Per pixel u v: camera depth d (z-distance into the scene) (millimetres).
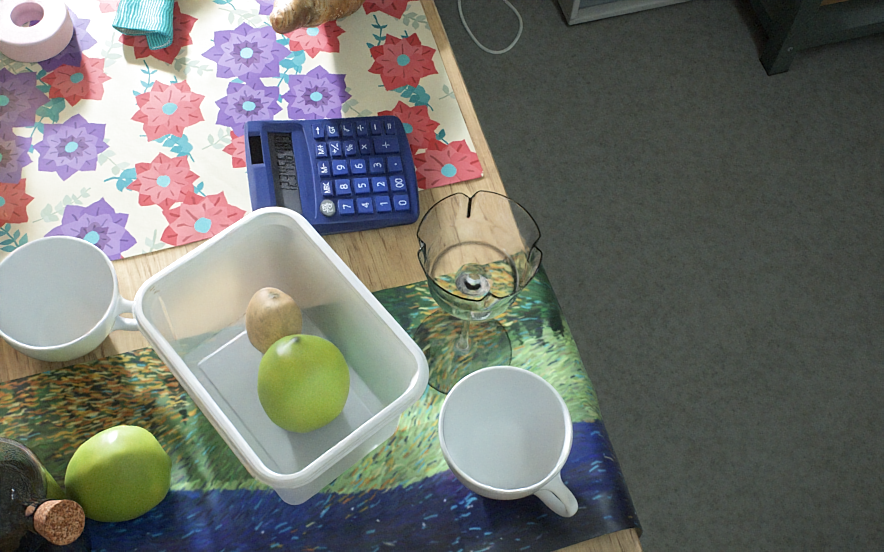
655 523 1722
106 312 837
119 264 925
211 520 828
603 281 1917
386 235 950
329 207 936
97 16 1045
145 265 926
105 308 887
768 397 1830
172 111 999
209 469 845
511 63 2130
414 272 935
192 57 1028
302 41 1043
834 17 2103
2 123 984
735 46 2176
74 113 993
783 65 2128
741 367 1853
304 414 816
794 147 2069
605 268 1929
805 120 2100
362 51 1041
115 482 773
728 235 1972
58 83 1007
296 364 811
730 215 1992
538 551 829
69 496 788
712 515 1732
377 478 849
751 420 1810
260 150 953
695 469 1766
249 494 839
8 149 972
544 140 2049
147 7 1034
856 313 1911
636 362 1848
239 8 1058
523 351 903
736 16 2212
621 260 1938
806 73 2153
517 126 2061
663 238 1963
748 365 1855
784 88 2133
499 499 803
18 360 881
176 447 853
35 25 1004
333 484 845
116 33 1037
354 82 1024
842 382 1849
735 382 1840
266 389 817
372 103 1014
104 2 1054
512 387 846
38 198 950
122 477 774
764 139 2074
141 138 984
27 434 852
